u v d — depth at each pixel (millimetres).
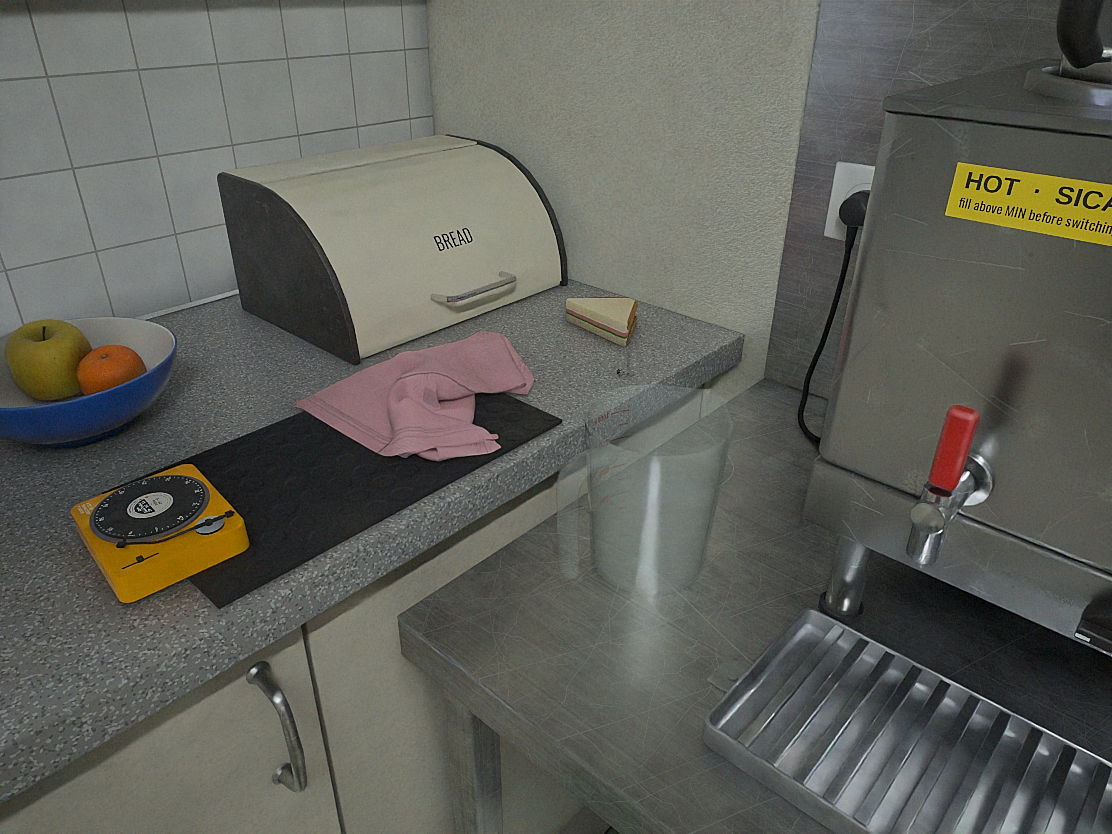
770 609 664
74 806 577
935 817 497
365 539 659
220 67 1024
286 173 1002
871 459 555
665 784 521
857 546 614
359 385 888
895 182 478
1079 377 449
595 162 1110
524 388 893
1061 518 483
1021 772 506
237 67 1039
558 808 1199
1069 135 412
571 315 1055
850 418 554
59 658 544
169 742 621
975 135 441
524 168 1155
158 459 762
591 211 1146
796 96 888
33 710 506
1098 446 455
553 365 950
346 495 706
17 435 717
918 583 694
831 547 736
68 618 577
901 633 641
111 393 726
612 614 657
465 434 759
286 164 1047
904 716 565
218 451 767
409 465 749
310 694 720
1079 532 478
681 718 566
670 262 1084
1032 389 468
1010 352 469
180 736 627
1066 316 442
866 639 606
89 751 525
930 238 476
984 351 478
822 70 850
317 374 923
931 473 470
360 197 986
